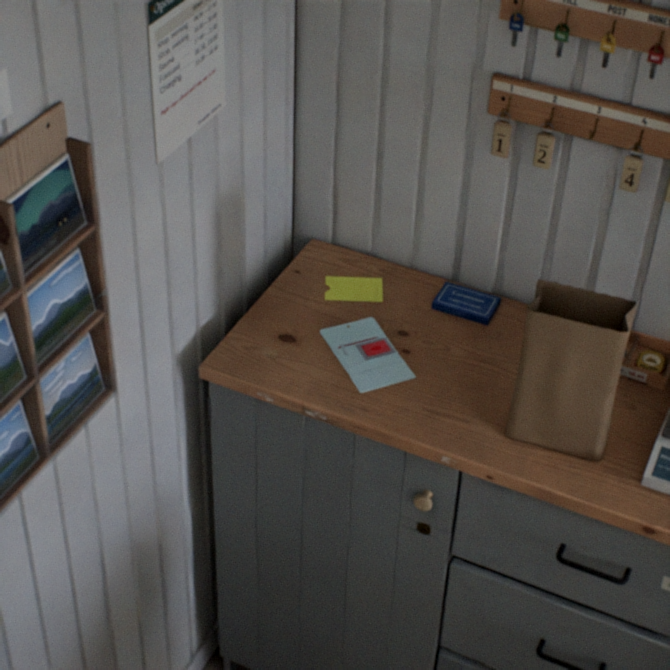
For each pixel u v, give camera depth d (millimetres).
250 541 2411
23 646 1994
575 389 1937
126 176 1870
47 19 1569
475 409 2099
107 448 2057
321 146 2356
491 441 2041
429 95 2199
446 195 2293
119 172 1835
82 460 1991
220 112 2071
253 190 2281
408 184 2316
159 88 1861
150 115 1868
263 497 2318
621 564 2011
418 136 2248
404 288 2354
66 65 1635
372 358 2188
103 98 1738
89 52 1674
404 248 2404
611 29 1952
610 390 1919
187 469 2380
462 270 2372
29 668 2034
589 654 2164
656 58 1920
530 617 2178
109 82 1740
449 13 2086
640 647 2098
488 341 2240
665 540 1913
